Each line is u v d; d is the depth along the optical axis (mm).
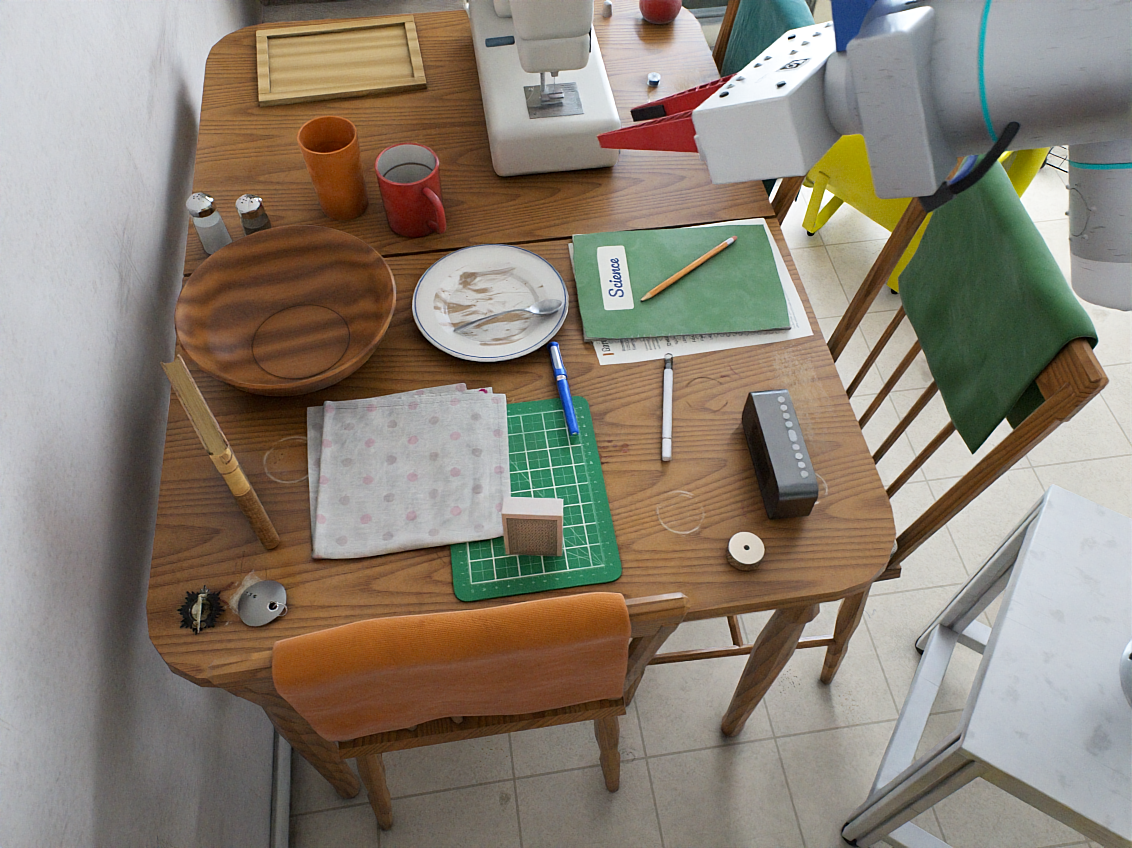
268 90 1388
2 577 757
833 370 1116
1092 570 1185
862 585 964
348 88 1395
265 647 910
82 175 1018
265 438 1049
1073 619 1147
